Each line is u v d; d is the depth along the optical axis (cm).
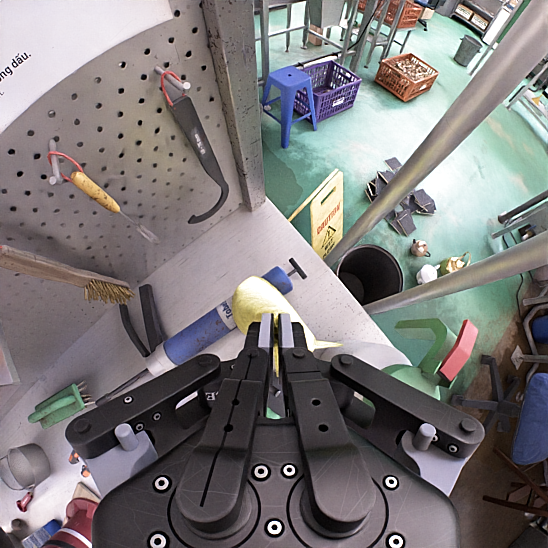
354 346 32.5
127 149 20.9
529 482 70.8
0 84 7.1
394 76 160.9
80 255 27.1
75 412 34.5
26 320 25.7
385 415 6.5
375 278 118.2
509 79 7.4
